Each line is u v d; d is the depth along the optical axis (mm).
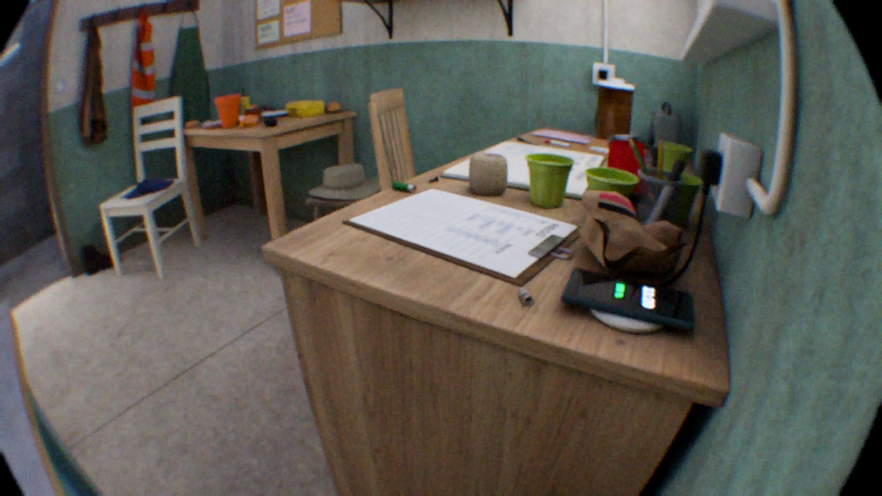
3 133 1762
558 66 1530
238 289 1907
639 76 1369
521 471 495
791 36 187
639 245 503
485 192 778
